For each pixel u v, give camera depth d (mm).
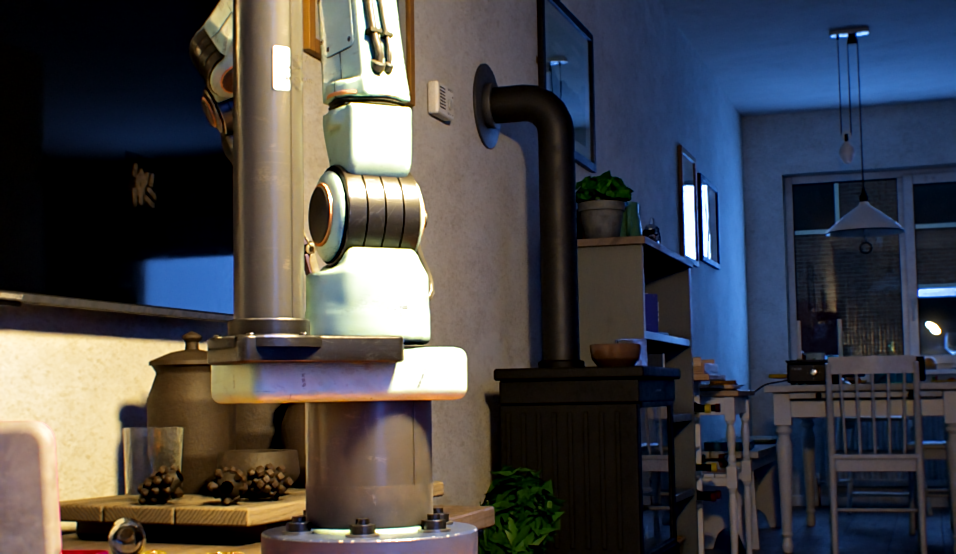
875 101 8881
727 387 5768
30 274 1751
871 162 9020
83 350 1962
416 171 3282
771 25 6995
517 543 3068
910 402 6245
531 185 4240
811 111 9162
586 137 4923
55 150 1813
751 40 7286
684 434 4951
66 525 1906
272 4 1013
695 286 7149
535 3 4374
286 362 985
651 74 6221
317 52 2717
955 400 6173
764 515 8343
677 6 6622
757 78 8171
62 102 1832
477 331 3673
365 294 1056
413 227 1087
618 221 4331
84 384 1960
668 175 6528
